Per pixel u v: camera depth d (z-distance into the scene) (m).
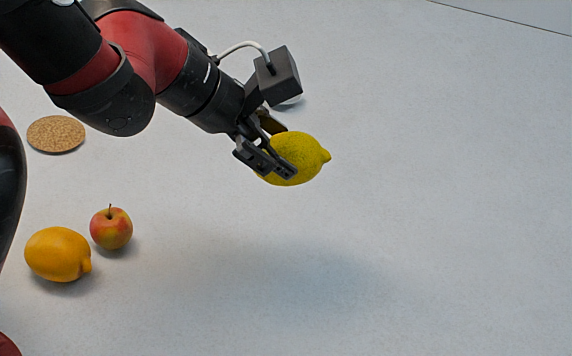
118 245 1.475
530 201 1.672
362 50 1.945
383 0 2.086
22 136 1.663
